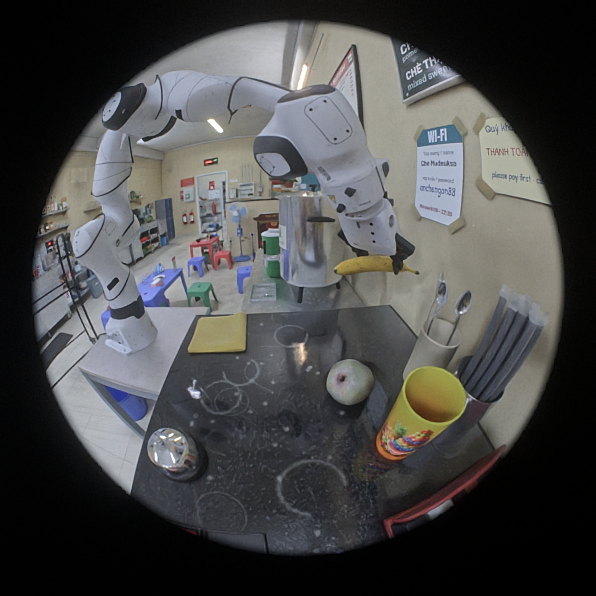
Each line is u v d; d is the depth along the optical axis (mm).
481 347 170
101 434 620
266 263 781
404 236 473
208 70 1430
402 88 274
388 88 343
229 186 5964
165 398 267
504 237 179
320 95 141
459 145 213
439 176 296
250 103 269
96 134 1679
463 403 135
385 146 471
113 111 149
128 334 429
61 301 1486
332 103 148
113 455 536
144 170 4258
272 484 166
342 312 533
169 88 178
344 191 238
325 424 254
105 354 406
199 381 317
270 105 268
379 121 458
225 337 427
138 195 4039
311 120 163
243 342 411
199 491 138
